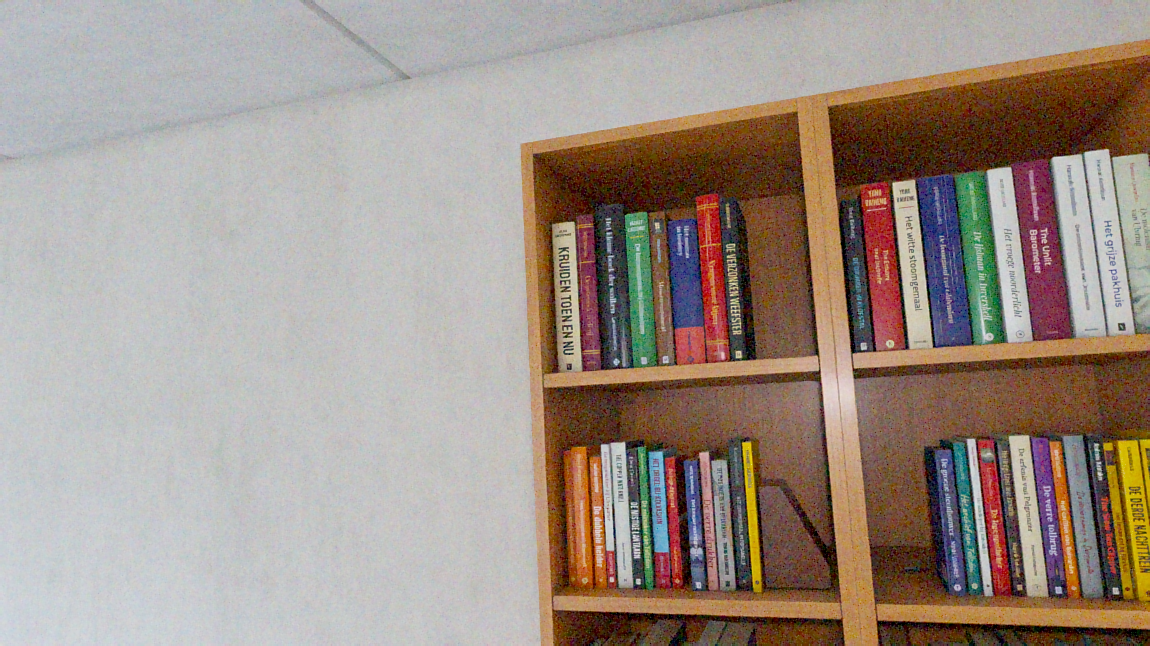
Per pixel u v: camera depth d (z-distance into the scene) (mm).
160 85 1684
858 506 935
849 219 1023
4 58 1533
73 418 1912
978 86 957
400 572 1588
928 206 996
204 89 1714
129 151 1950
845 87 1413
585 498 1092
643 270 1105
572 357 1122
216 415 1777
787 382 1368
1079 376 1229
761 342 1389
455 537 1558
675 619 1384
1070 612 857
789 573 1013
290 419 1712
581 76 1581
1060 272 944
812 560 1006
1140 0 1278
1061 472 920
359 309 1687
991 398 1264
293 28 1472
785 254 1393
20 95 1699
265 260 1780
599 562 1081
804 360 974
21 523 1929
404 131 1700
